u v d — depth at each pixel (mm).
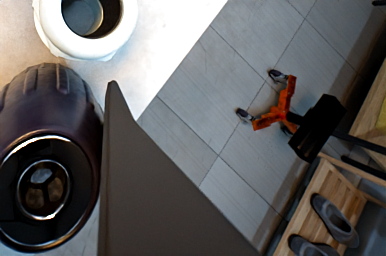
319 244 948
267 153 1103
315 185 995
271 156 1105
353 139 984
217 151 1056
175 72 1071
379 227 968
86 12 115
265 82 1156
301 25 1249
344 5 1329
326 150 1168
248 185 1063
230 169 1057
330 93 1223
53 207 52
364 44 1316
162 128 1022
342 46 1283
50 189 51
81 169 52
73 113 59
